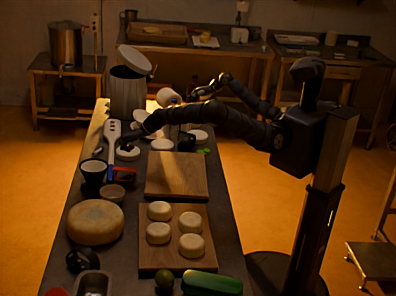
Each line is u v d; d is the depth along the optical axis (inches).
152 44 150.62
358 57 158.26
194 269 58.08
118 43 148.39
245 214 130.21
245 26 171.84
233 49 153.32
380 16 175.96
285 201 137.76
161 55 178.01
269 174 151.13
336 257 116.97
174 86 184.50
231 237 65.74
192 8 170.14
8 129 164.06
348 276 111.12
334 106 77.21
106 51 175.92
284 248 118.43
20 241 112.54
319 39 176.02
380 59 160.40
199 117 63.16
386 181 153.39
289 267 84.75
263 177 149.11
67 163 146.78
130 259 60.02
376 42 180.86
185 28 161.30
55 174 140.49
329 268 113.10
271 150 70.13
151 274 57.93
